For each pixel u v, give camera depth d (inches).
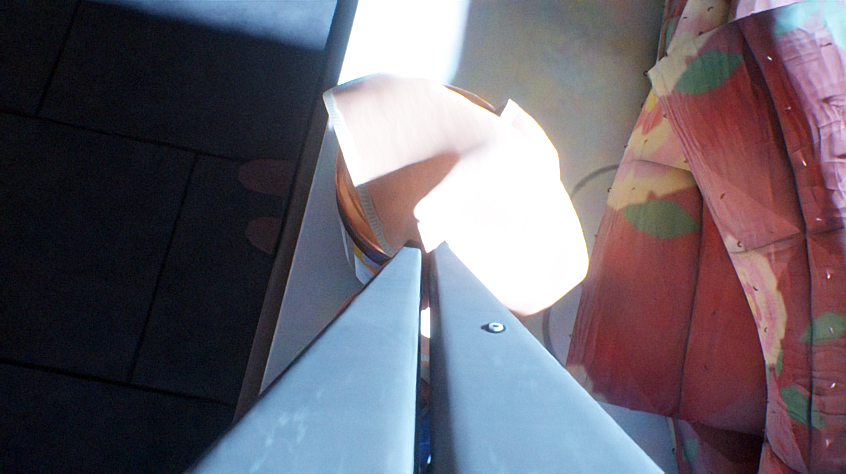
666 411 9.61
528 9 14.04
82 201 41.04
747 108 9.34
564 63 13.80
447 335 4.55
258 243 40.96
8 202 40.57
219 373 39.31
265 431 3.42
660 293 10.04
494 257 7.70
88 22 44.05
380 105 8.16
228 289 40.59
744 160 9.13
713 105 9.71
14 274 39.55
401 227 7.09
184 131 42.83
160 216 41.29
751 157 9.07
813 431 8.14
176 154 42.39
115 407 38.27
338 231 12.42
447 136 8.06
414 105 8.16
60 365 38.53
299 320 11.94
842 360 7.98
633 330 9.99
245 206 41.99
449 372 4.05
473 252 7.46
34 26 43.63
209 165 42.43
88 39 43.75
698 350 9.75
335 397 3.74
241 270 40.96
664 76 10.52
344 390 3.82
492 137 7.90
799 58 9.29
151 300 40.01
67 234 40.44
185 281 40.45
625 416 12.09
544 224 8.03
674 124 10.29
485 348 4.35
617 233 10.60
